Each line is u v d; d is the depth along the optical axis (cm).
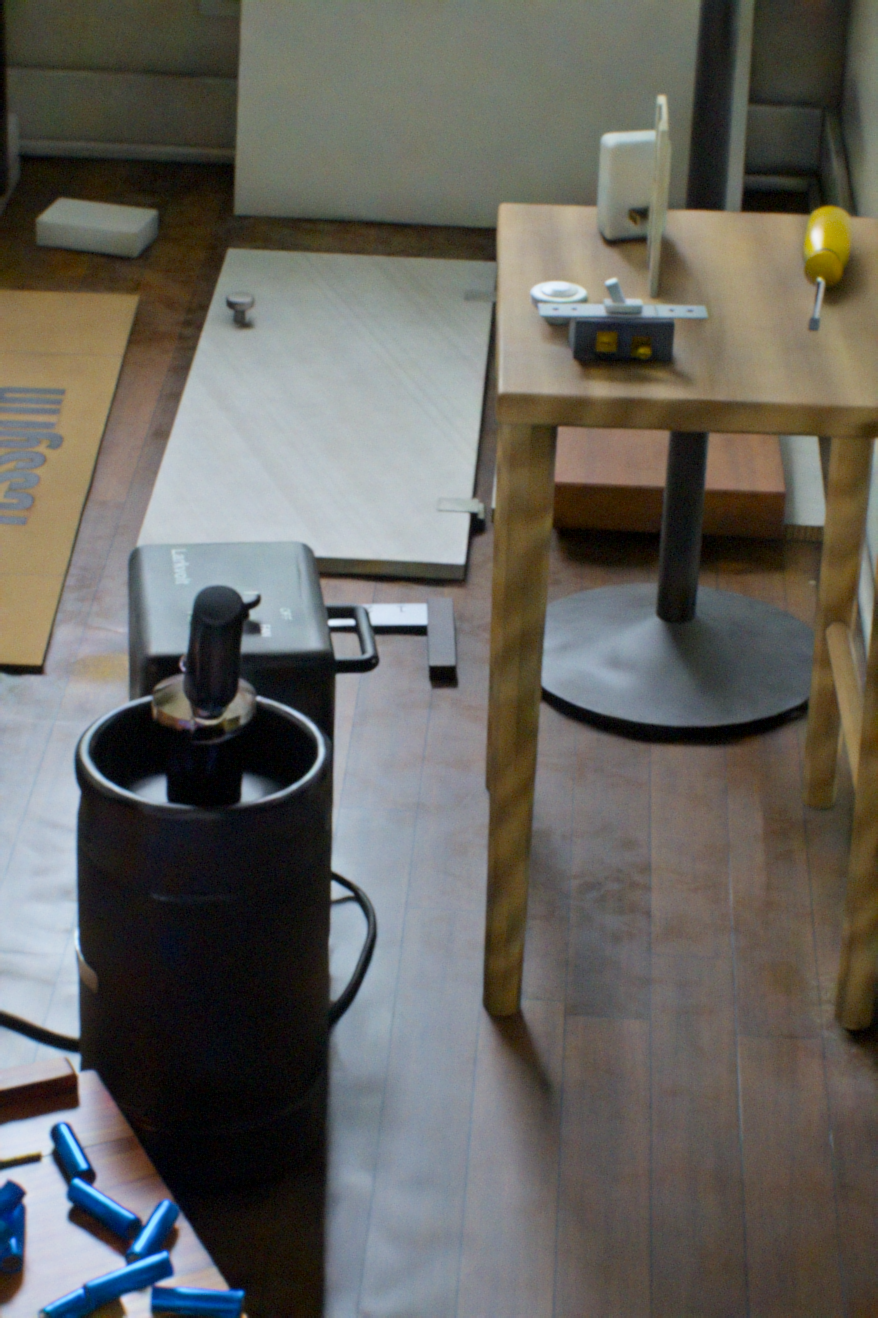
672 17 356.1
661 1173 212.0
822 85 371.3
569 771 257.2
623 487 289.6
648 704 263.7
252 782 205.1
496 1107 217.7
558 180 360.2
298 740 205.9
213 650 190.9
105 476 301.9
